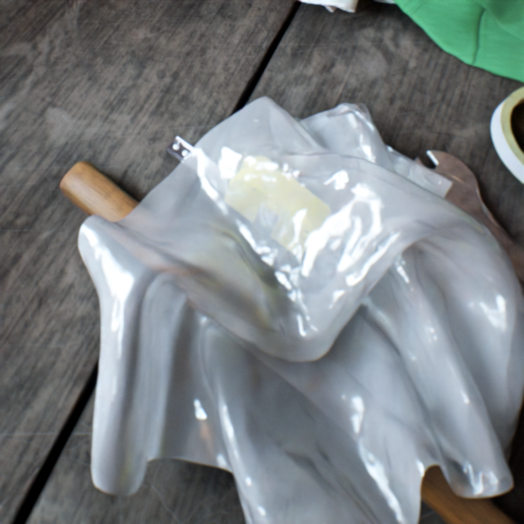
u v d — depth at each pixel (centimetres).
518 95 40.6
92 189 35.4
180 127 40.3
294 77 43.0
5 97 41.5
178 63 43.5
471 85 42.9
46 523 28.7
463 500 27.8
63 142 39.5
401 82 42.9
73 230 36.0
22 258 35.1
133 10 46.5
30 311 33.5
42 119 40.5
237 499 29.2
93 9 46.5
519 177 38.4
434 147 39.9
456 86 42.8
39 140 39.5
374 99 42.0
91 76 42.6
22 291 34.1
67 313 33.4
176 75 42.9
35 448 30.1
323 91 42.3
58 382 31.6
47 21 45.7
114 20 45.9
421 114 41.3
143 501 29.1
